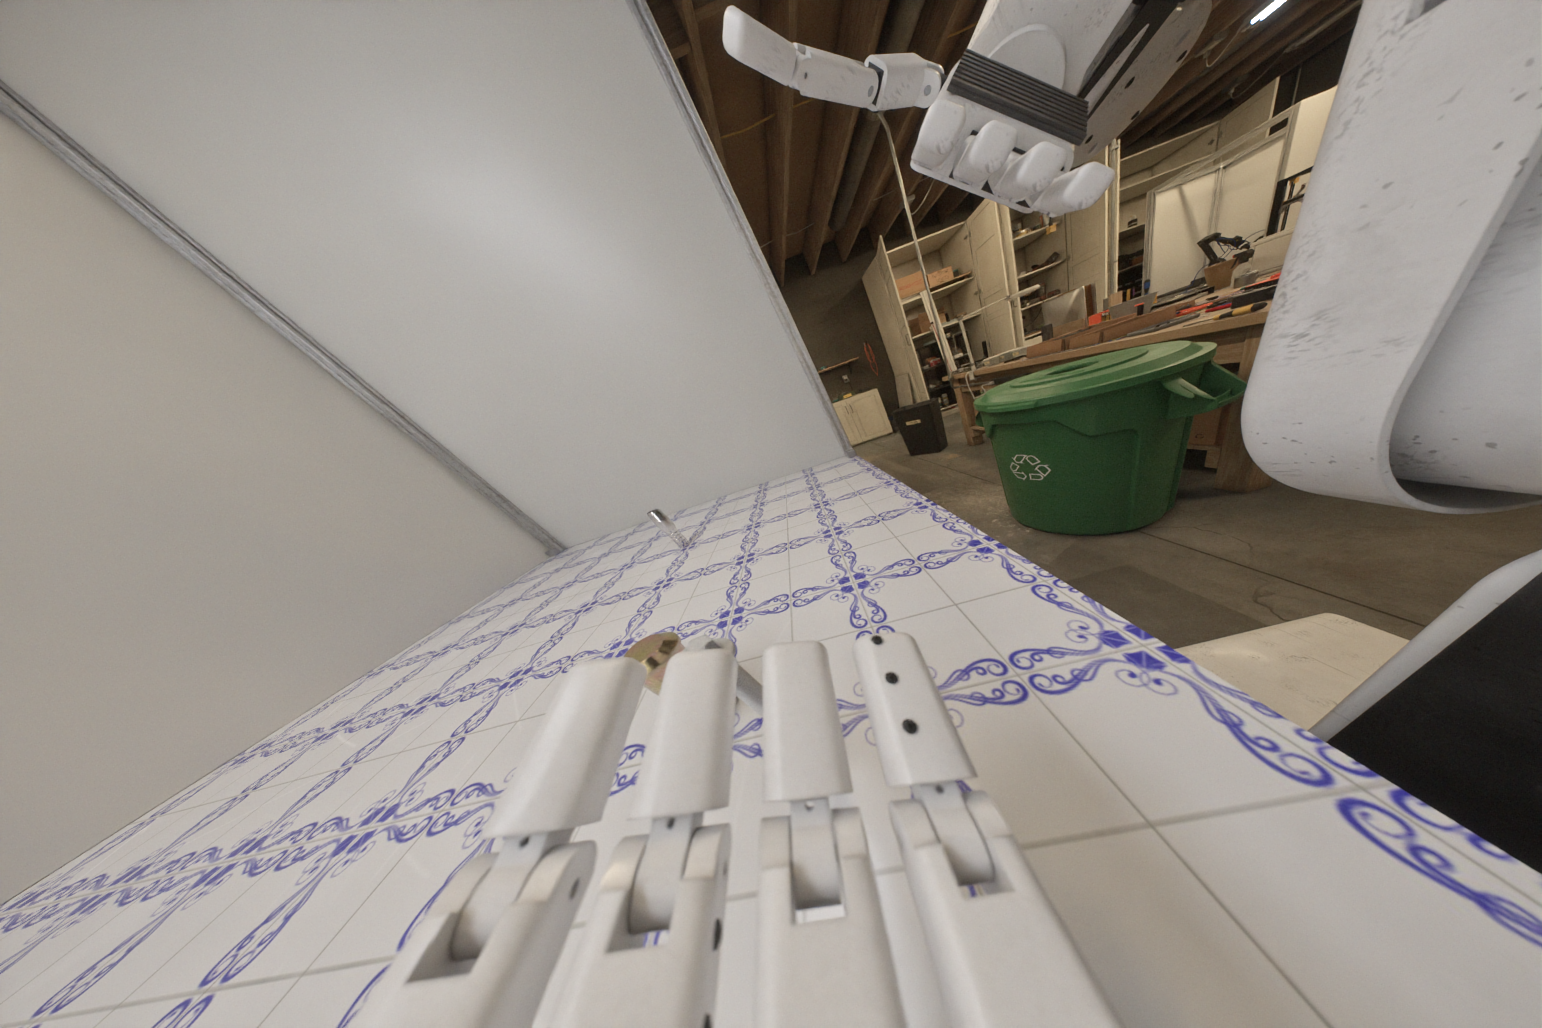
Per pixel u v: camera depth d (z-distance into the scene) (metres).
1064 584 0.167
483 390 0.560
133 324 0.372
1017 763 0.105
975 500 1.700
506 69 0.381
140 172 0.405
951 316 4.012
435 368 0.538
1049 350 1.496
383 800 0.185
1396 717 0.116
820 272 3.693
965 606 0.175
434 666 0.347
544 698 0.226
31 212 0.348
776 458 0.662
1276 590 0.760
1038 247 3.557
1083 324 1.875
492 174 0.425
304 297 0.479
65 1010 0.133
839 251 3.584
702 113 1.496
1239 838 0.078
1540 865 0.098
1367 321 0.080
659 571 0.390
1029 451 1.059
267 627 0.352
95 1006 0.131
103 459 0.317
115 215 0.400
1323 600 0.707
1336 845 0.073
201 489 0.358
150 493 0.330
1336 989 0.059
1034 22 0.159
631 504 0.696
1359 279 0.079
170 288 0.410
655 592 0.334
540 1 0.358
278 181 0.416
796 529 0.368
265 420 0.428
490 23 0.364
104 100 0.374
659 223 0.461
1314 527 0.882
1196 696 0.106
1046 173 0.111
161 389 0.367
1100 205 2.816
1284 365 0.096
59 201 0.368
